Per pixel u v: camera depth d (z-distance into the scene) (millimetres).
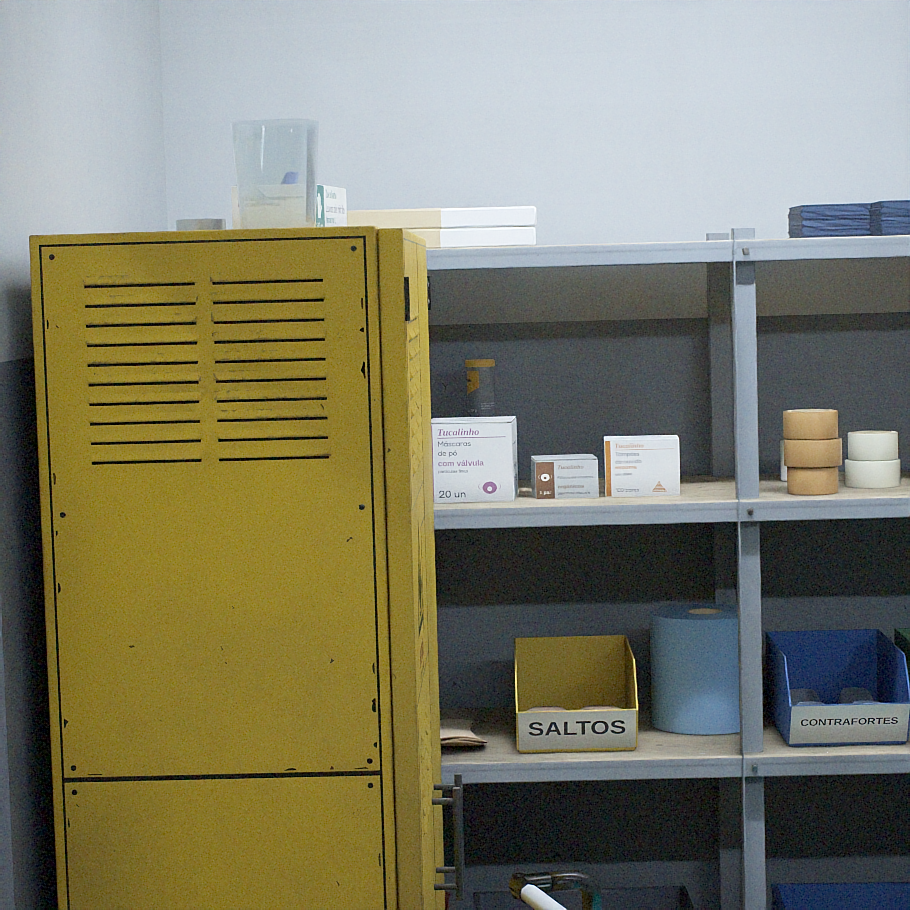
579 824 4411
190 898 2924
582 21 4282
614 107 4294
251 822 2915
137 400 2868
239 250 2853
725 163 4299
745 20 4276
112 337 2864
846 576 4360
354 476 2875
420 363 3320
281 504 2879
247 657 2897
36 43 3137
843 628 4369
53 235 2858
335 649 2894
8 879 2856
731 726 4034
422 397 3364
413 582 2892
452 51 4291
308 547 2883
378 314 2860
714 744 3955
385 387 2868
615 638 4207
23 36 3052
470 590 4377
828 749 3888
